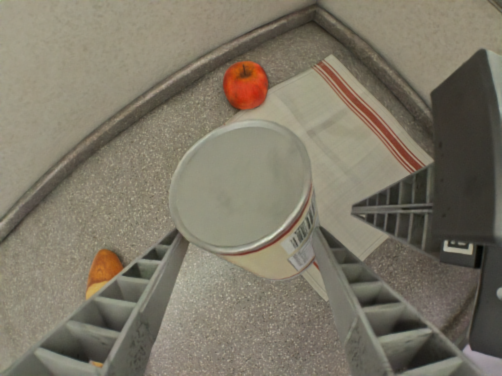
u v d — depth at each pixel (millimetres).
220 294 308
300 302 302
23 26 147
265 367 282
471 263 88
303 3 373
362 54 371
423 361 57
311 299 303
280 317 299
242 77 306
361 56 377
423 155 342
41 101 229
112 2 194
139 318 68
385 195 180
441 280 298
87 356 64
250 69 308
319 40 400
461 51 223
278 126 122
